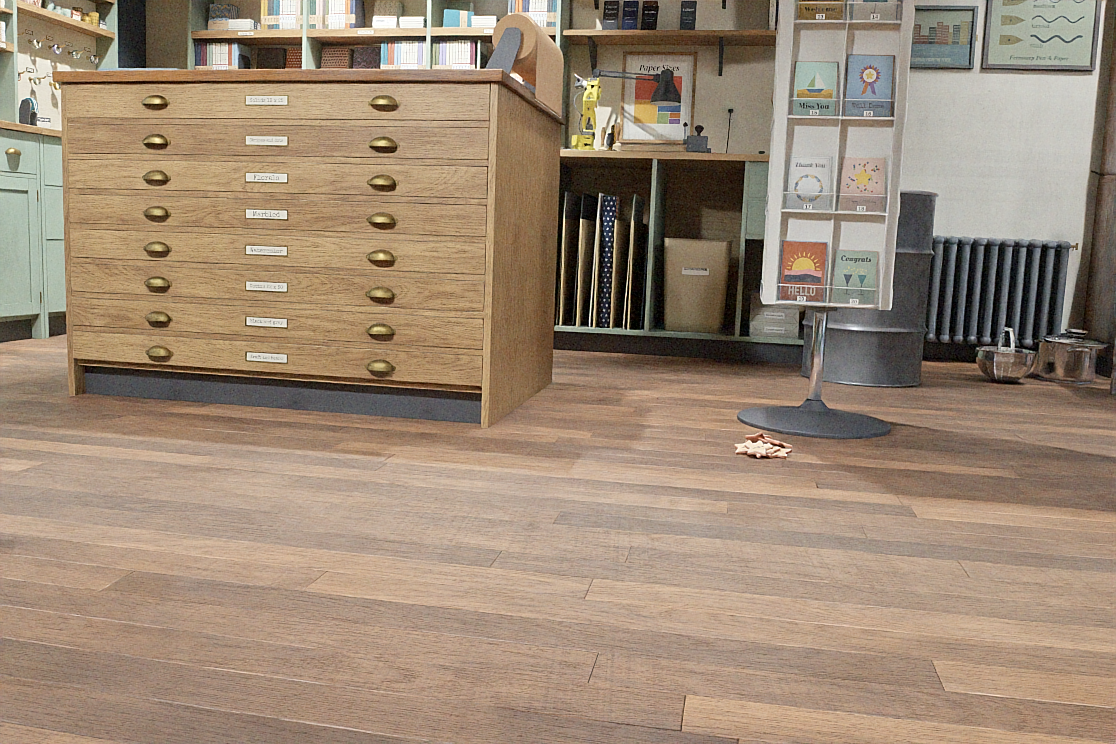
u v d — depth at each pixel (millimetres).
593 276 4298
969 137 4445
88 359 2714
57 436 2191
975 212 4482
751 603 1328
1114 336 4048
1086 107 4330
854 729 983
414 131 2424
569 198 4367
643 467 2119
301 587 1323
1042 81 4352
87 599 1245
